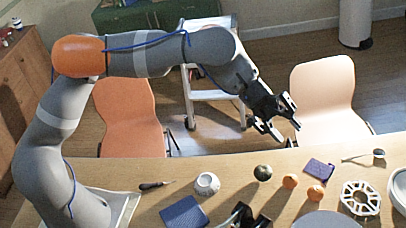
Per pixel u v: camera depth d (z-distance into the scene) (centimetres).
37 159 82.1
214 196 104.0
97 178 122.7
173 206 102.9
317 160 105.3
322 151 108.3
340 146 107.6
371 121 186.4
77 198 90.2
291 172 104.4
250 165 112.3
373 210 83.3
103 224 97.6
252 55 291.5
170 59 75.3
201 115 238.0
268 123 73.6
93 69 77.4
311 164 104.5
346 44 263.0
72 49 76.8
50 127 81.0
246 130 212.9
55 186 80.4
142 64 77.9
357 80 223.8
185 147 212.6
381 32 266.7
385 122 181.9
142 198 109.8
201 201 103.4
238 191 103.4
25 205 115.0
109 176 122.6
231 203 99.7
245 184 105.3
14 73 235.4
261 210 94.3
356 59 245.3
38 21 342.9
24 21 327.7
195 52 72.6
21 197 196.6
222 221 94.3
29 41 261.9
